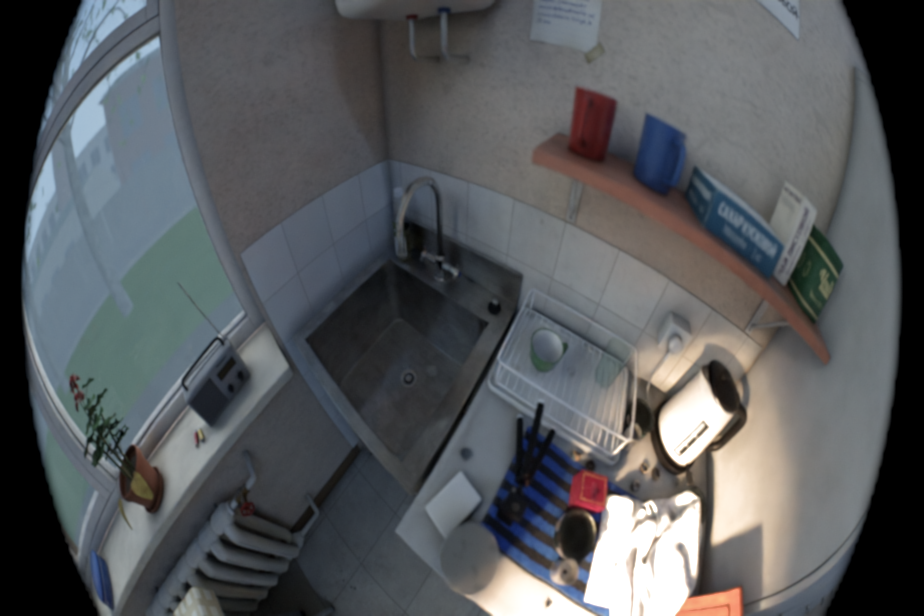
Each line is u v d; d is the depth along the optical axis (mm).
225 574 314
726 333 352
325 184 627
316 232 649
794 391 142
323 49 452
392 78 634
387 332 979
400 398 798
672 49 236
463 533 297
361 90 611
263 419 602
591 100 283
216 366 426
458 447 483
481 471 450
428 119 640
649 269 452
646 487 384
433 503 393
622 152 393
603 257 520
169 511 206
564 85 403
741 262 187
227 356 461
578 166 304
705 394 320
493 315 730
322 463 933
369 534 925
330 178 636
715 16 145
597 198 473
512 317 752
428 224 842
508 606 280
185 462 315
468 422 521
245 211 429
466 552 279
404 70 598
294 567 719
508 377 593
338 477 1064
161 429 311
